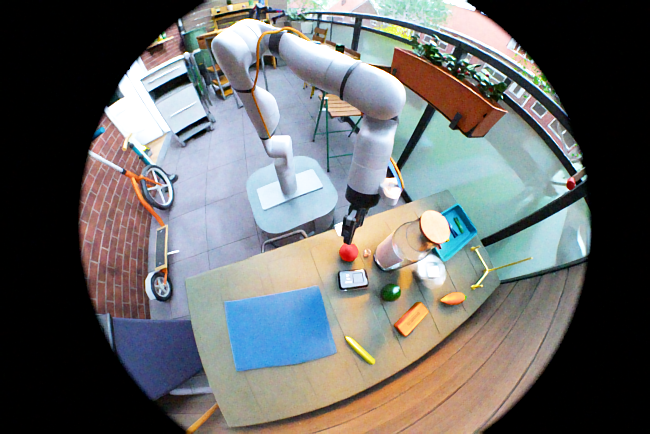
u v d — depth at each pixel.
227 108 1.745
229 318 0.383
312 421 0.309
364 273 0.467
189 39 1.291
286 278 0.465
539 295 0.316
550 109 0.226
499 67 0.312
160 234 0.871
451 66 0.485
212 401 0.461
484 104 0.347
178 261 0.906
